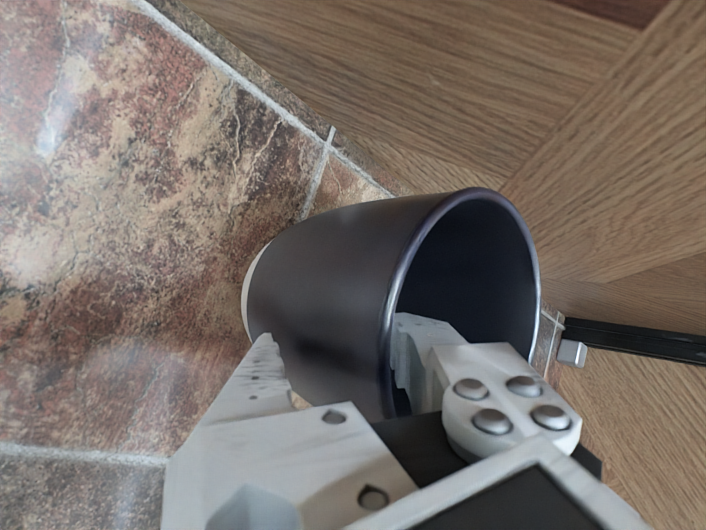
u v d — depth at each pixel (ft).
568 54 0.453
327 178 0.728
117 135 0.516
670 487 1.161
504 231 0.540
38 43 0.460
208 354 0.610
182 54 0.559
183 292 0.581
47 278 0.480
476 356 0.328
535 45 0.455
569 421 0.253
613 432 1.279
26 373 0.473
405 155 0.748
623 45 0.424
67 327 0.495
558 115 0.543
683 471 1.156
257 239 0.649
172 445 0.585
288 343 0.481
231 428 0.266
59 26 0.471
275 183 0.662
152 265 0.552
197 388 0.603
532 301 0.568
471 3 0.431
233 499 0.219
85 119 0.493
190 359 0.593
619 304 1.140
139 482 0.560
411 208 0.439
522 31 0.443
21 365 0.469
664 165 0.572
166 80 0.548
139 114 0.530
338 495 0.219
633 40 0.416
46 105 0.469
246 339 0.648
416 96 0.591
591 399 1.341
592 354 1.381
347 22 0.503
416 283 0.668
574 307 1.284
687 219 0.674
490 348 0.341
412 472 0.253
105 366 0.524
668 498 1.156
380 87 0.595
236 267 0.629
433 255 0.632
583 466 0.259
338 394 0.438
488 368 0.312
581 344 1.355
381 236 0.425
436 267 0.640
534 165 0.660
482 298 0.610
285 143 0.669
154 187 0.547
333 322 0.424
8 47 0.444
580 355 1.354
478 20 0.447
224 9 0.543
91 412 0.517
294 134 0.679
